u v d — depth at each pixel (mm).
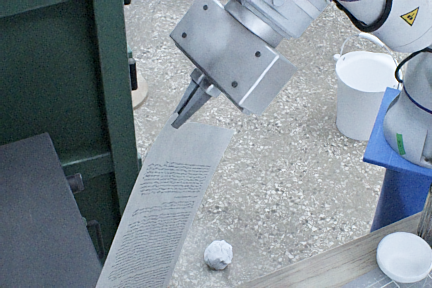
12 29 1226
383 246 904
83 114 1430
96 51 1294
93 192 1589
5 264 1047
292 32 665
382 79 2422
